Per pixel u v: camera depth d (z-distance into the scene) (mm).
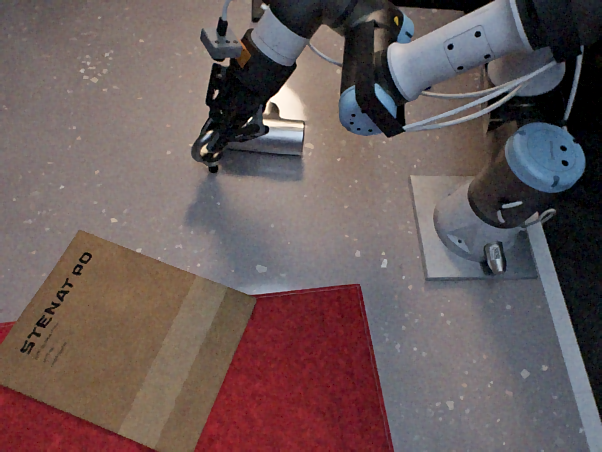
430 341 622
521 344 634
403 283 655
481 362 616
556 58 388
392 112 459
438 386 596
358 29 495
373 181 728
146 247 638
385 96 452
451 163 760
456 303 650
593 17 344
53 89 741
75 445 519
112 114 731
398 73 440
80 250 622
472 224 620
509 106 564
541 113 548
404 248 681
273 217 680
